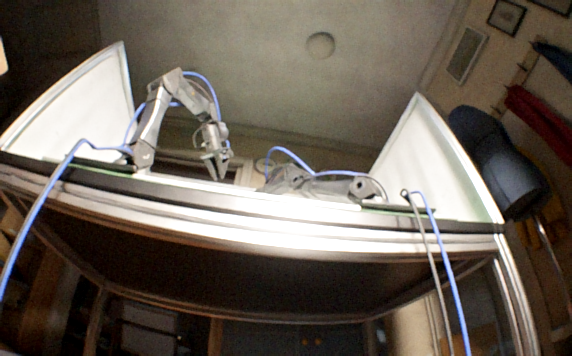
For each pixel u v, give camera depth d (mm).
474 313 1609
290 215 382
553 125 792
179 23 1699
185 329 3950
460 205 694
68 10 1297
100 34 1608
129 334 1651
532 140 975
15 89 1721
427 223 437
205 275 607
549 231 727
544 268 767
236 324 995
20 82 1680
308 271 562
